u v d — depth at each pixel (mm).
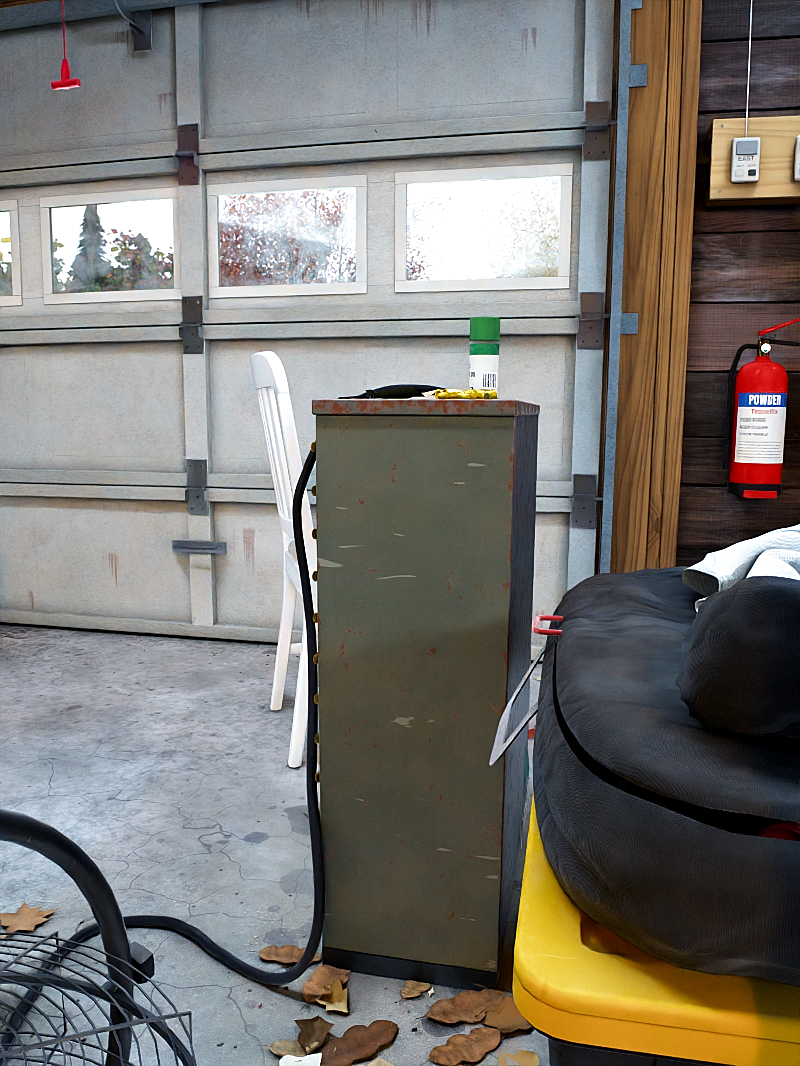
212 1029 1014
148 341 2691
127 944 719
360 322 2491
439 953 1090
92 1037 995
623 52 2160
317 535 1037
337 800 1088
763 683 492
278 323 2551
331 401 1002
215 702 2186
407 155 2390
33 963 1130
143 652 2634
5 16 2554
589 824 532
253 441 2663
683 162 2274
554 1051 561
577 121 2269
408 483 1001
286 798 1643
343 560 1035
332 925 1120
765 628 489
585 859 546
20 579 2940
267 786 1695
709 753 534
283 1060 959
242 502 2704
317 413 1009
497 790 1036
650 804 503
